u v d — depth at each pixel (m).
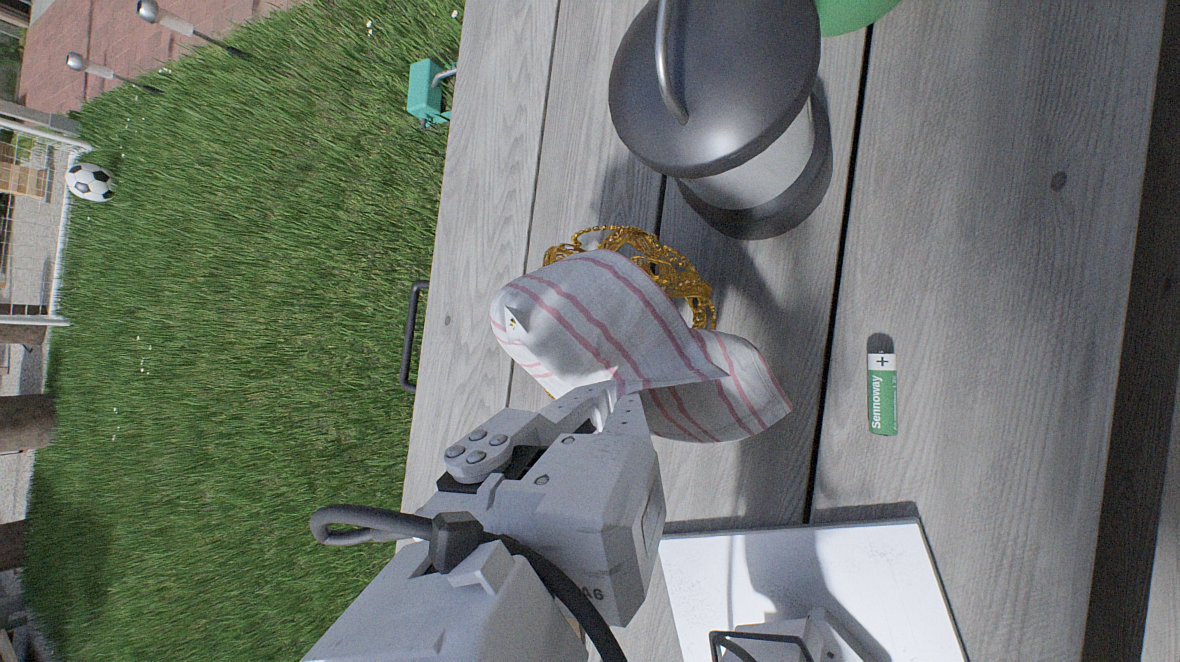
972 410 0.256
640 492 0.124
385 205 1.376
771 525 0.305
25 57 4.616
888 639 0.260
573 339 0.213
